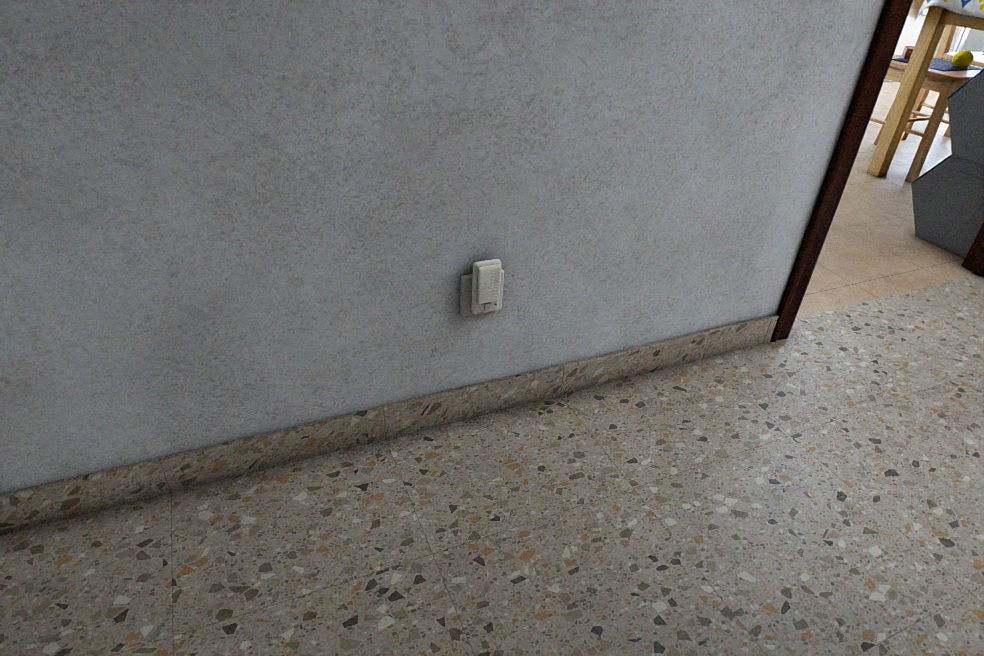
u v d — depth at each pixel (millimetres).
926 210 2146
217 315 966
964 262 2002
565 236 1155
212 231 894
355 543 1028
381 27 837
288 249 955
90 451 1004
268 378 1065
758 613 948
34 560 970
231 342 1001
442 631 906
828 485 1177
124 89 757
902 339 1621
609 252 1219
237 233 910
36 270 827
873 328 1661
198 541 1016
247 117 831
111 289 880
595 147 1076
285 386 1088
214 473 1113
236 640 880
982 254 1931
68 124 753
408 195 986
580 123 1038
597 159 1091
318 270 994
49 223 803
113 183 808
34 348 880
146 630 885
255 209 902
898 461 1237
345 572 981
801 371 1483
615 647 895
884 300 1794
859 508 1131
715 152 1189
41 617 892
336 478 1144
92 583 942
